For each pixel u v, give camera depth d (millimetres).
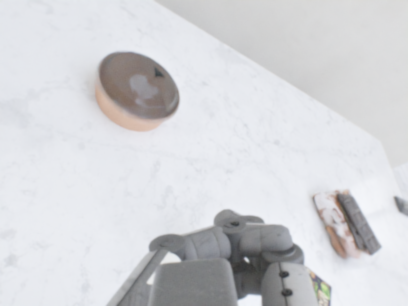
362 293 612
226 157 594
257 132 697
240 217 146
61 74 479
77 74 496
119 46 587
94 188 413
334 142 890
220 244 113
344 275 610
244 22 1055
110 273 369
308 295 90
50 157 401
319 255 598
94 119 470
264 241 113
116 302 82
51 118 431
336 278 592
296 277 97
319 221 654
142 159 481
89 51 537
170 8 1046
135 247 403
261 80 836
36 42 483
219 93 693
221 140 612
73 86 480
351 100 1275
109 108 466
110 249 384
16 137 389
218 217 153
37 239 344
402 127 1362
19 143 388
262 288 101
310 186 704
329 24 1020
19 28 479
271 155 681
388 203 889
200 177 530
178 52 686
